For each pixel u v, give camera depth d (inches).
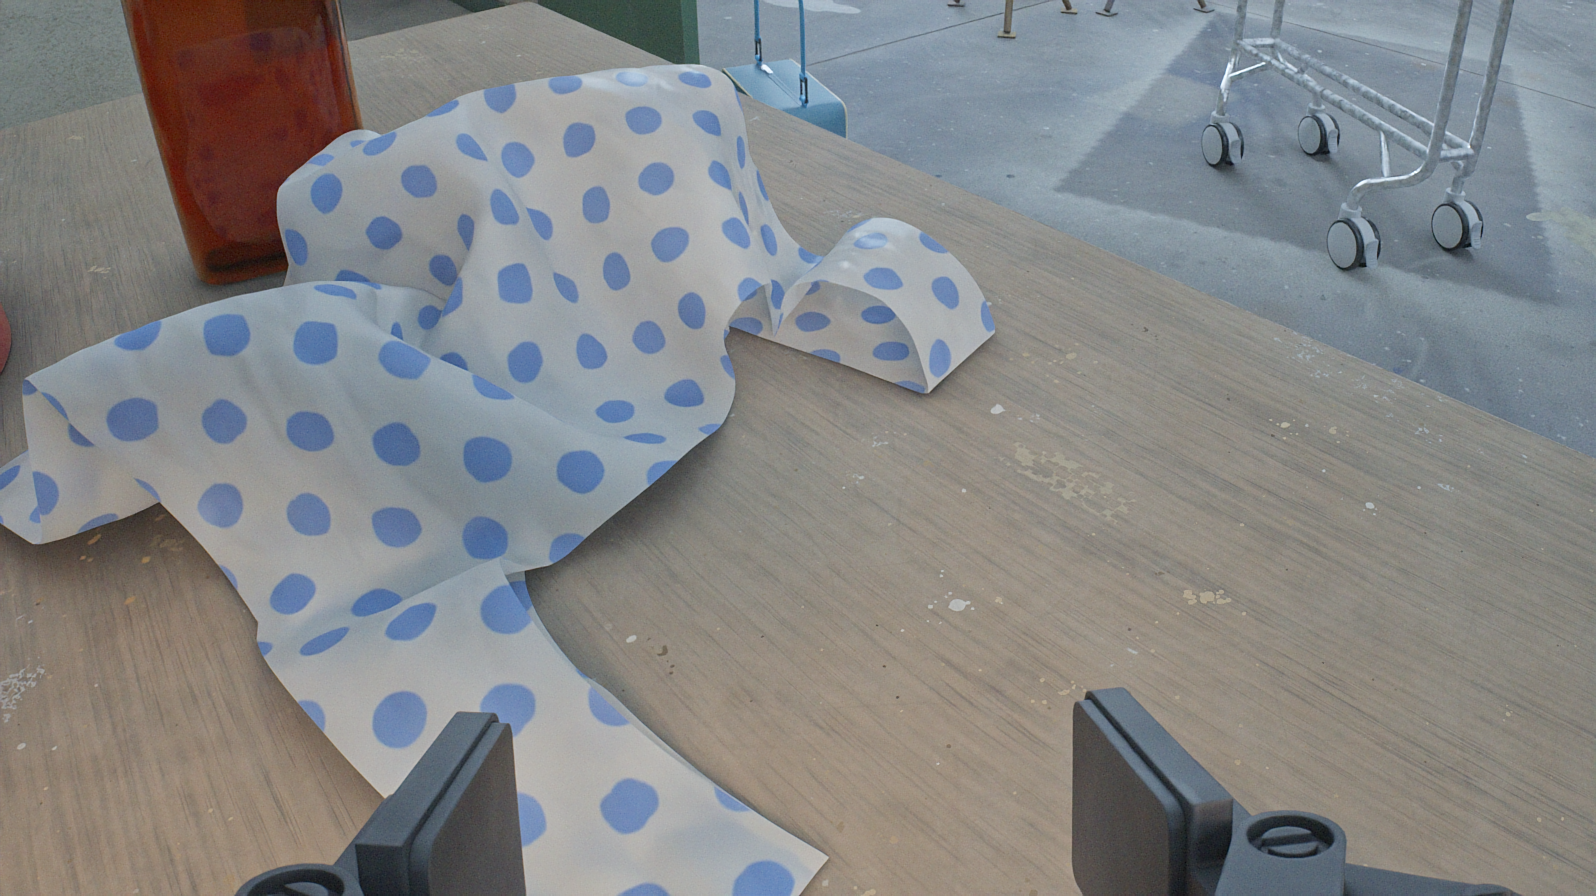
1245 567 11.32
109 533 10.23
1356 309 71.54
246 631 9.32
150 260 16.32
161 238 17.11
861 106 106.00
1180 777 4.05
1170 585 11.07
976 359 15.22
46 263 15.87
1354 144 101.44
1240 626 10.48
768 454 13.00
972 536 11.77
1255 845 3.67
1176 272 76.08
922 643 10.23
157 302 15.07
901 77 114.87
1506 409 60.15
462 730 4.34
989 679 9.82
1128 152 97.20
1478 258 79.13
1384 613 10.57
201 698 8.43
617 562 11.02
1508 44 141.54
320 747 8.20
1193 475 12.87
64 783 7.20
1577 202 90.01
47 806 6.94
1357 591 10.91
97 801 7.13
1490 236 82.90
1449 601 10.68
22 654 8.38
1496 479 12.65
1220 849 3.77
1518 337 68.03
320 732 8.36
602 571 10.86
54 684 8.15
